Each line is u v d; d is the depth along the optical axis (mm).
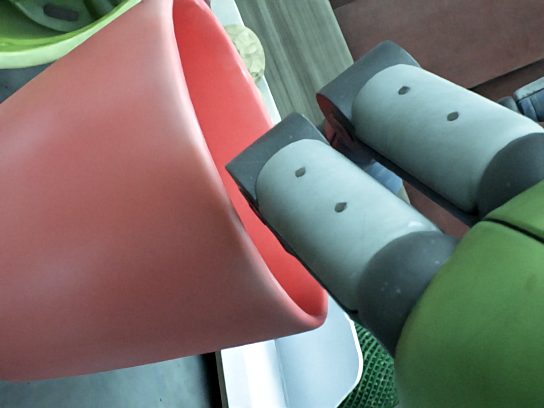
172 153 165
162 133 165
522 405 76
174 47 171
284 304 181
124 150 169
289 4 715
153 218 169
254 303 180
